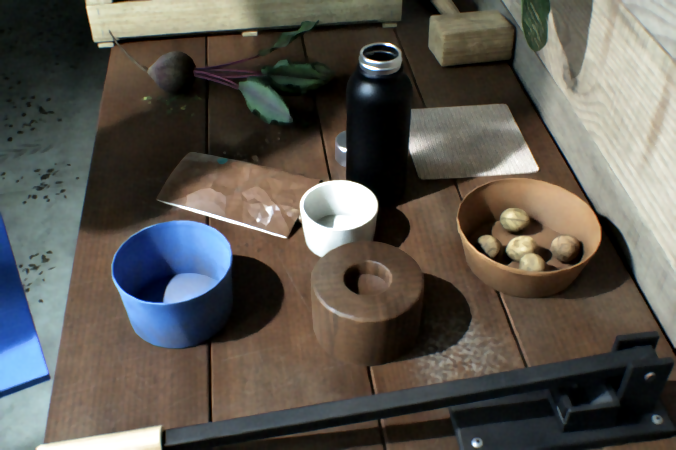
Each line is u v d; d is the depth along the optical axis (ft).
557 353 2.593
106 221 3.105
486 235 2.880
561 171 3.334
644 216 2.777
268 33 4.269
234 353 2.601
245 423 2.235
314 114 3.668
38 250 7.052
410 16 4.414
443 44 3.879
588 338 2.640
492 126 3.574
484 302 2.768
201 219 3.111
